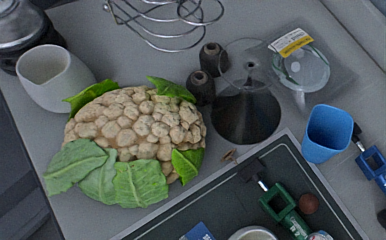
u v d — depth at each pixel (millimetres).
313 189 509
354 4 637
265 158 517
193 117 436
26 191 968
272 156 521
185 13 623
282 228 471
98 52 545
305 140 467
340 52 659
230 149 512
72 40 545
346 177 531
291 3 697
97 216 430
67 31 551
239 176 479
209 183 480
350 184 526
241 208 472
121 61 546
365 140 572
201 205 463
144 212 444
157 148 397
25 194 972
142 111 402
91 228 422
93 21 572
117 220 432
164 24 600
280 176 508
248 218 468
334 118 498
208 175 486
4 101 476
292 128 553
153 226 437
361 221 501
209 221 455
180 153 406
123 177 370
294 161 525
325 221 489
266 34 640
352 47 672
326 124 517
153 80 422
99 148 369
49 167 380
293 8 691
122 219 434
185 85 549
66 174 362
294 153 531
